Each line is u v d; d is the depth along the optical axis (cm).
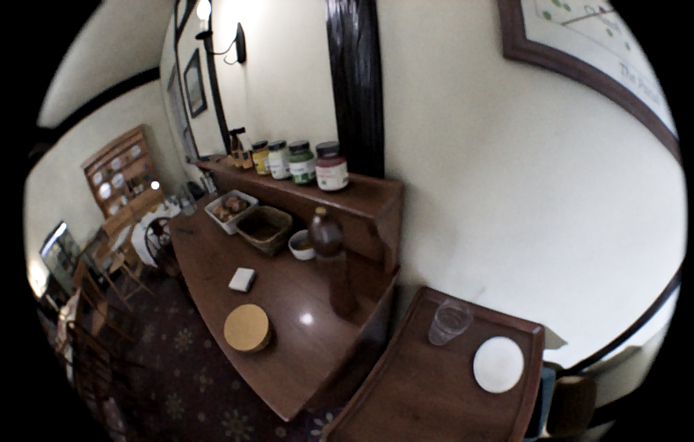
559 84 12.6
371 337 56.3
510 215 29.7
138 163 168.2
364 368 71.6
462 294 47.6
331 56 31.1
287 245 61.9
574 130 14.5
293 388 26.6
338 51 29.7
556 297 28.1
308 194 36.9
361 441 22.5
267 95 48.5
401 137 35.4
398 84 29.4
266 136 59.5
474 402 25.6
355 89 33.4
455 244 41.1
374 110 34.1
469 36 17.5
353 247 56.6
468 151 29.2
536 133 19.8
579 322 23.6
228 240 65.8
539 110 17.5
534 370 24.7
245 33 37.3
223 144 85.6
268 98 49.0
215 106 69.5
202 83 67.5
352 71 31.3
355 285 47.7
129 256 154.6
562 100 13.7
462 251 40.8
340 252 30.6
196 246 63.5
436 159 33.8
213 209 77.1
